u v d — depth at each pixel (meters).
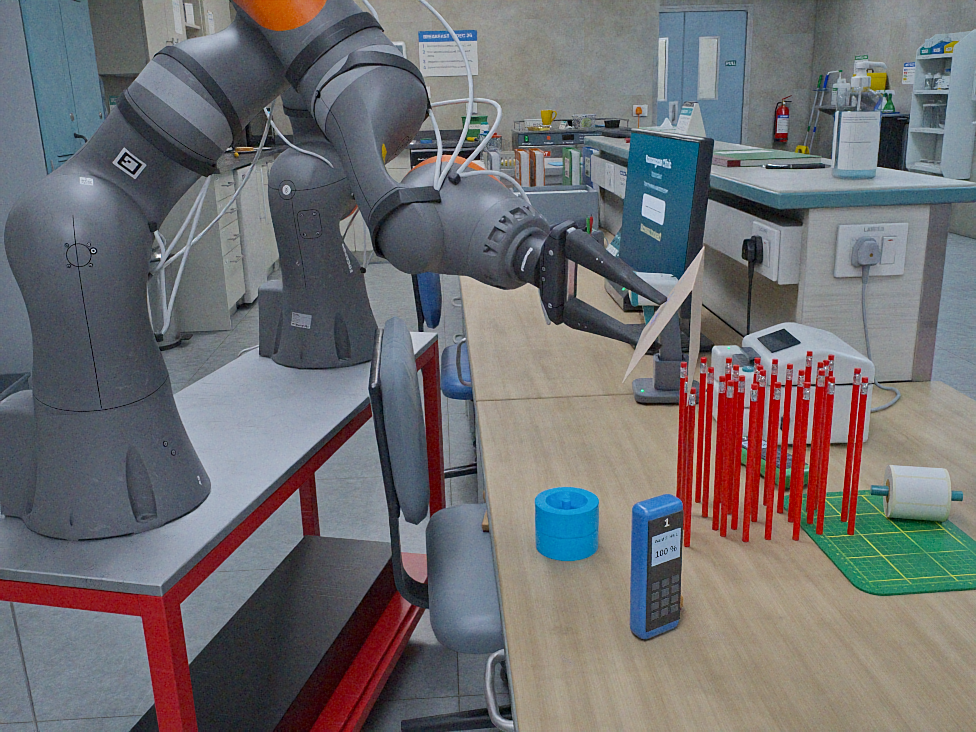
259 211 5.949
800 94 10.439
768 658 0.828
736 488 1.054
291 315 1.854
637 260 1.907
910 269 1.526
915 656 0.824
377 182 1.005
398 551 1.545
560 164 4.982
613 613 0.906
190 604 2.335
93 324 1.086
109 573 1.060
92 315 1.080
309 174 1.744
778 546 1.028
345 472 3.130
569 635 0.872
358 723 1.682
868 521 1.074
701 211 1.559
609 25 7.153
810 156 1.925
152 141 1.105
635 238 1.929
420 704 1.925
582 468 1.257
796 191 1.470
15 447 1.196
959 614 0.887
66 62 3.331
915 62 7.655
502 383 1.635
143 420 1.167
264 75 1.165
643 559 0.832
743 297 1.888
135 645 2.165
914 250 1.517
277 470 1.341
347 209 1.840
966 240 7.289
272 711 1.531
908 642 0.845
